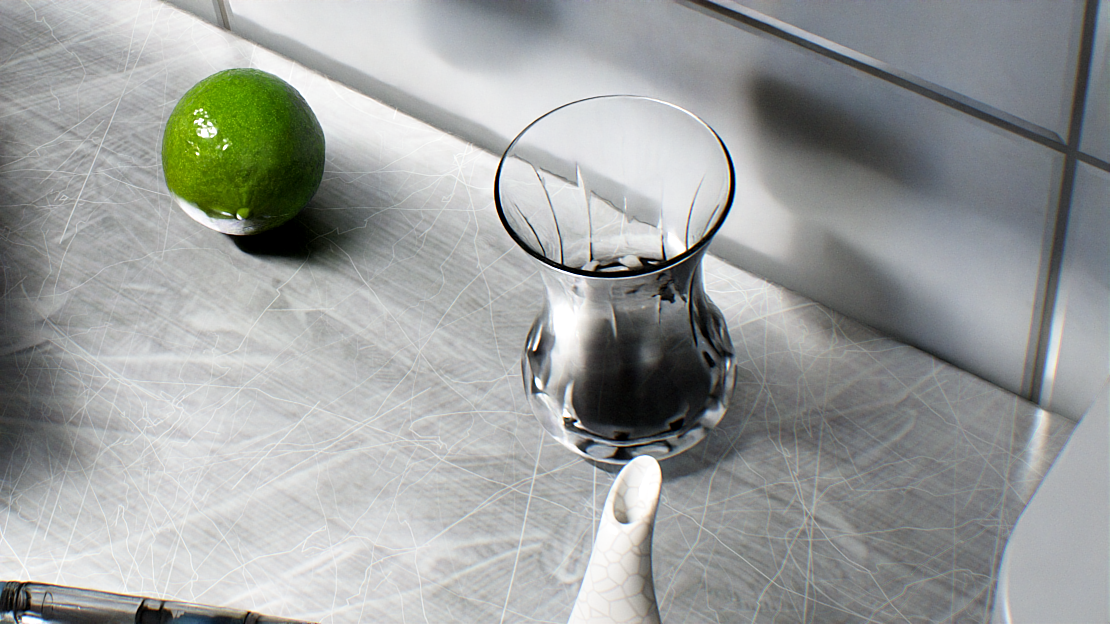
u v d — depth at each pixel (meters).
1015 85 0.514
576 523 0.588
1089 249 0.534
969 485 0.572
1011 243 0.553
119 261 0.683
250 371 0.644
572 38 0.624
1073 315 0.555
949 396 0.592
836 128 0.571
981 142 0.536
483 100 0.677
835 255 0.608
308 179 0.657
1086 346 0.560
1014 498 0.566
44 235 0.697
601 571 0.495
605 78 0.626
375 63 0.704
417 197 0.679
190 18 0.753
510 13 0.636
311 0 0.704
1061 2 0.486
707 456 0.595
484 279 0.652
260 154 0.646
